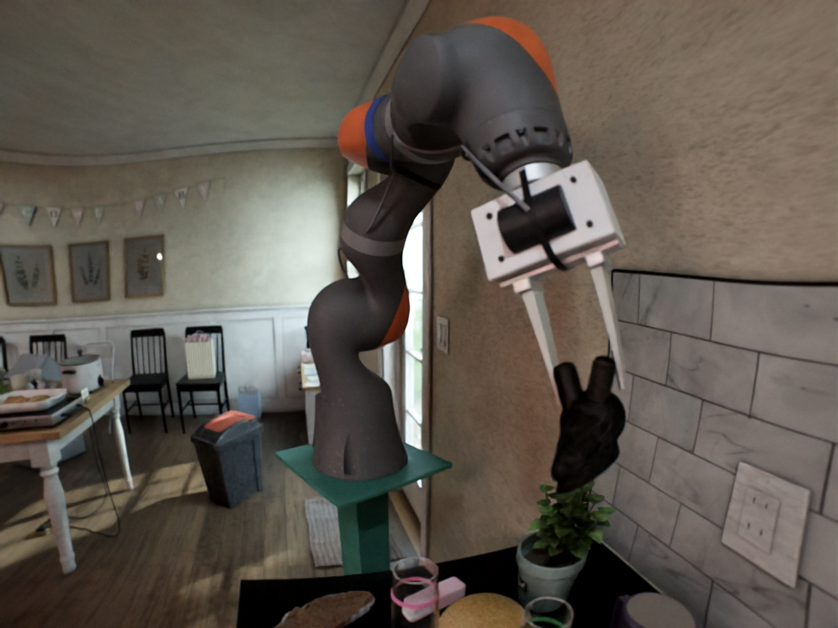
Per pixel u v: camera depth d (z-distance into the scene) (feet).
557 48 2.387
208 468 7.748
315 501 8.366
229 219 12.527
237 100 8.544
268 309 13.239
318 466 3.365
